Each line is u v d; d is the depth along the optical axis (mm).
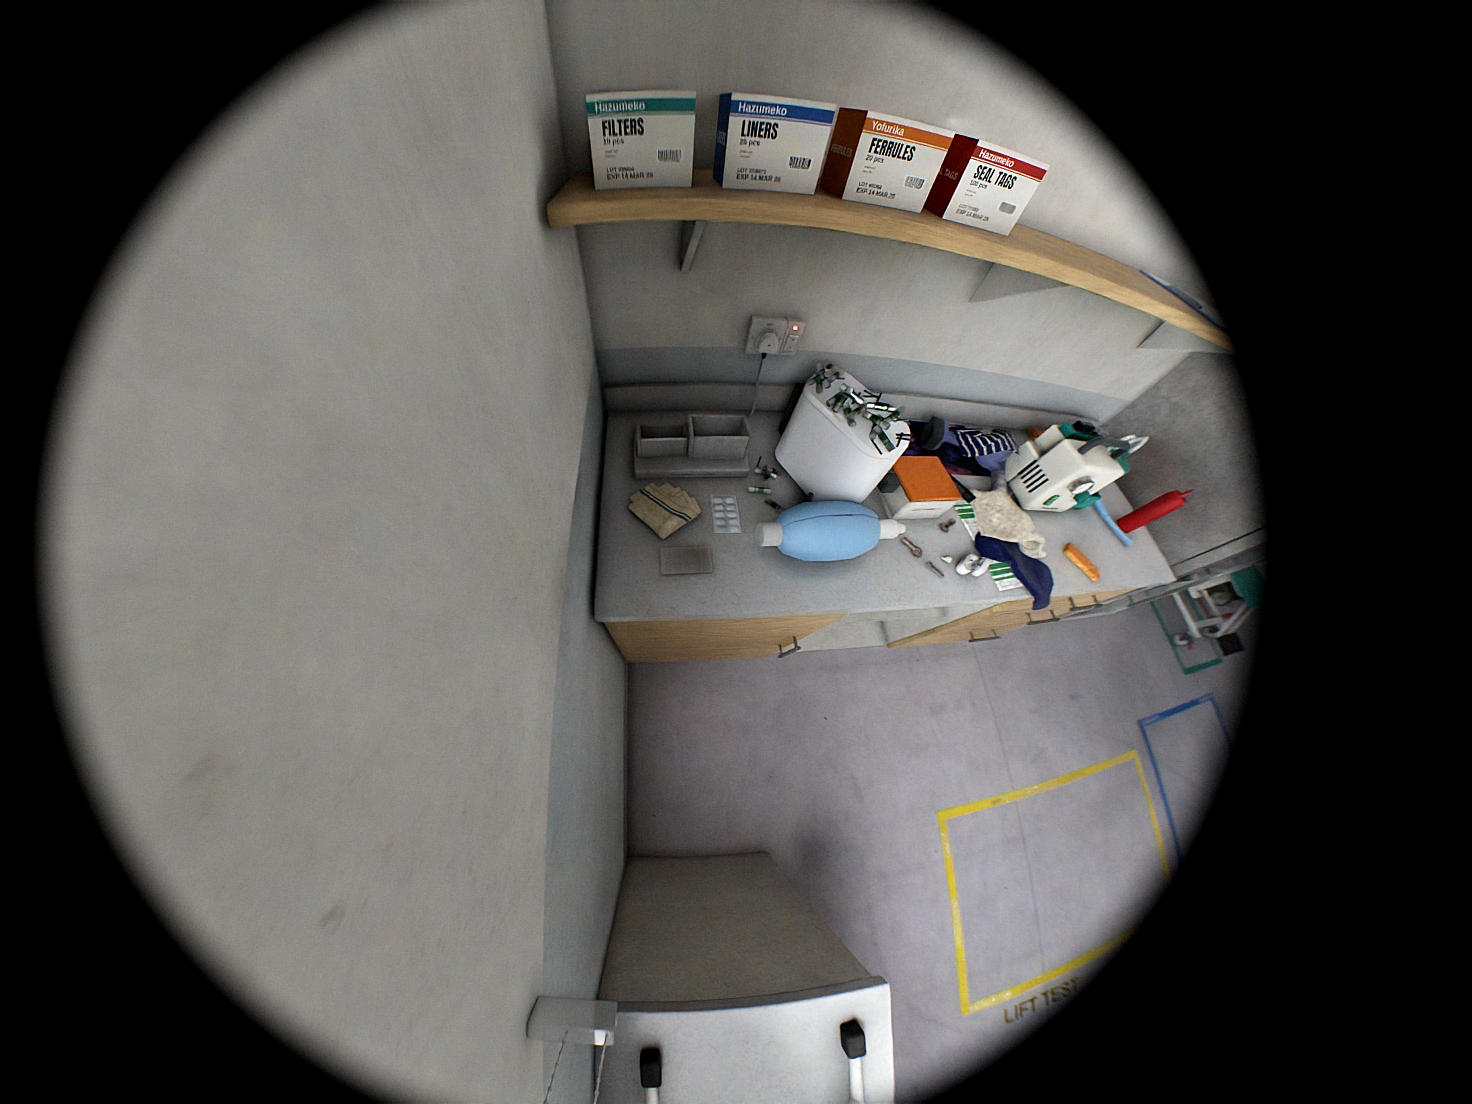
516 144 239
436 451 179
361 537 125
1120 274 344
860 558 668
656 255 558
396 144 111
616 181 335
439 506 183
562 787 396
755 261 563
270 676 83
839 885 1003
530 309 318
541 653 355
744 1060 360
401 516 151
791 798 1167
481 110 173
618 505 742
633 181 335
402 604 150
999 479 716
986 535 668
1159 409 646
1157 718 1124
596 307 649
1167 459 643
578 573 553
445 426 186
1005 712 1249
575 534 538
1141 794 975
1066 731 1172
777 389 822
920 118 327
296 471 95
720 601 633
